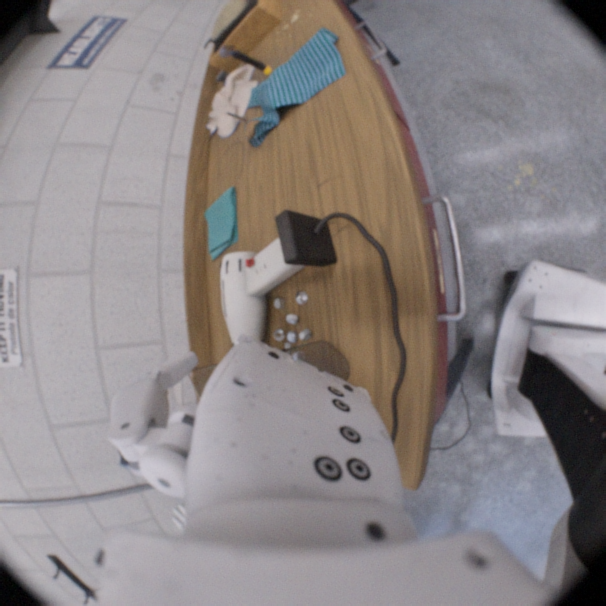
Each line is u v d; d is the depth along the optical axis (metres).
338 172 0.310
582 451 0.095
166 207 0.617
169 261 0.626
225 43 0.441
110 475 0.409
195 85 0.645
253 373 0.077
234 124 0.522
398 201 0.251
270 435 0.052
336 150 0.308
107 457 0.420
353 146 0.286
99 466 0.394
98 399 0.443
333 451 0.056
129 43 0.386
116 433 0.051
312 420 0.066
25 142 0.243
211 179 0.647
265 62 0.436
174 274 0.636
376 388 0.286
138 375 0.537
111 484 0.401
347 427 0.070
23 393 0.280
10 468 0.170
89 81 0.339
